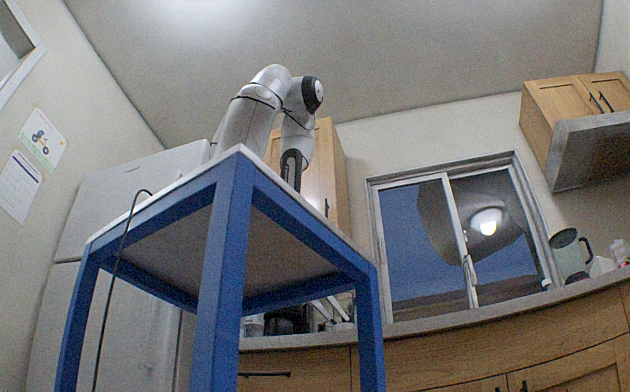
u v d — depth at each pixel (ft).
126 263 2.326
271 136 6.735
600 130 4.402
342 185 6.325
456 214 6.128
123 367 3.190
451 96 7.348
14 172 4.167
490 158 6.502
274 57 6.684
